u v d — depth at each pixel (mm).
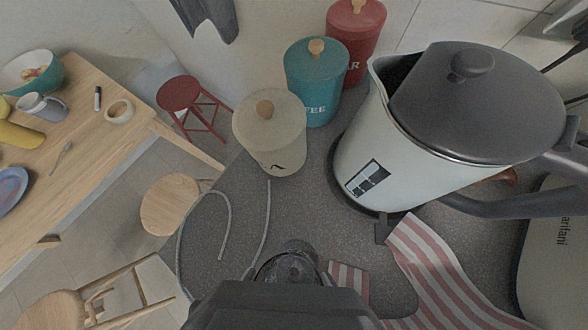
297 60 279
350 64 353
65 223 1284
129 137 663
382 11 304
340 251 285
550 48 263
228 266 294
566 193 142
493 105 121
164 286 1081
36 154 659
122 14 1009
